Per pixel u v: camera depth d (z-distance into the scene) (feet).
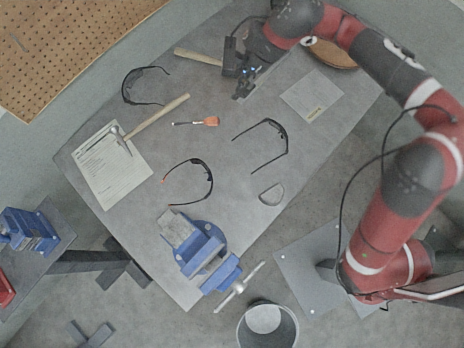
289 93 3.217
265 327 5.170
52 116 2.761
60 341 5.153
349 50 1.871
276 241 5.643
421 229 5.550
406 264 2.066
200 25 3.570
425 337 4.897
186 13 3.270
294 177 2.949
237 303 5.338
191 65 3.382
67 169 3.077
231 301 5.353
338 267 2.234
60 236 2.699
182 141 3.105
